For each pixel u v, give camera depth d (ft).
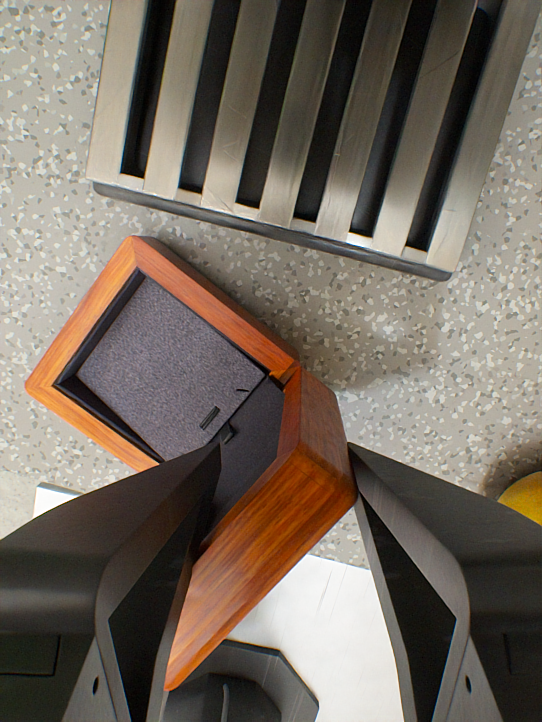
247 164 0.578
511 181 0.654
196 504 0.402
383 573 0.350
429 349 0.713
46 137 0.644
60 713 0.183
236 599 0.384
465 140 0.503
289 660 1.646
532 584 0.218
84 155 0.649
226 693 1.492
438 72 0.487
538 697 0.190
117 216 0.669
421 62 0.488
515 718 0.182
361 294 0.694
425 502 0.299
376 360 0.718
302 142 0.505
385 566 0.355
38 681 0.194
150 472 0.358
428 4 0.535
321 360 0.718
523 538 0.244
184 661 0.400
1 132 0.642
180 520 0.341
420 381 0.725
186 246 0.678
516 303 0.695
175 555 0.361
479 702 0.204
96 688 0.217
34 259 0.684
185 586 0.363
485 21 0.538
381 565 0.356
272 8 0.474
